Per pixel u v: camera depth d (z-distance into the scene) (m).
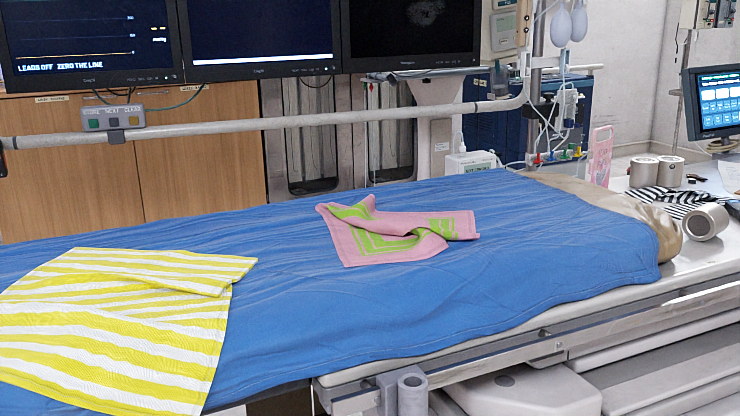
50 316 0.737
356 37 1.812
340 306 0.817
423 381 0.781
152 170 2.992
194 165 3.068
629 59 4.695
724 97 1.820
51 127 2.761
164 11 1.647
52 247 1.006
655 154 4.991
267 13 1.722
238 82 3.043
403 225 0.990
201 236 1.035
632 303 1.021
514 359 0.888
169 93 2.925
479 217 1.092
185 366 0.728
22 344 0.710
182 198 3.089
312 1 1.747
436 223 1.027
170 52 1.681
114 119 1.587
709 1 3.749
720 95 1.813
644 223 1.047
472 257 0.926
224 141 3.096
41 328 0.734
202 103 3.000
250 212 1.147
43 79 1.611
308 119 1.733
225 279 0.844
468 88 3.417
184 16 1.661
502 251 0.946
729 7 3.830
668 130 4.852
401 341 0.847
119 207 2.977
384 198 1.206
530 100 1.518
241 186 3.197
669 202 1.406
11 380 0.667
